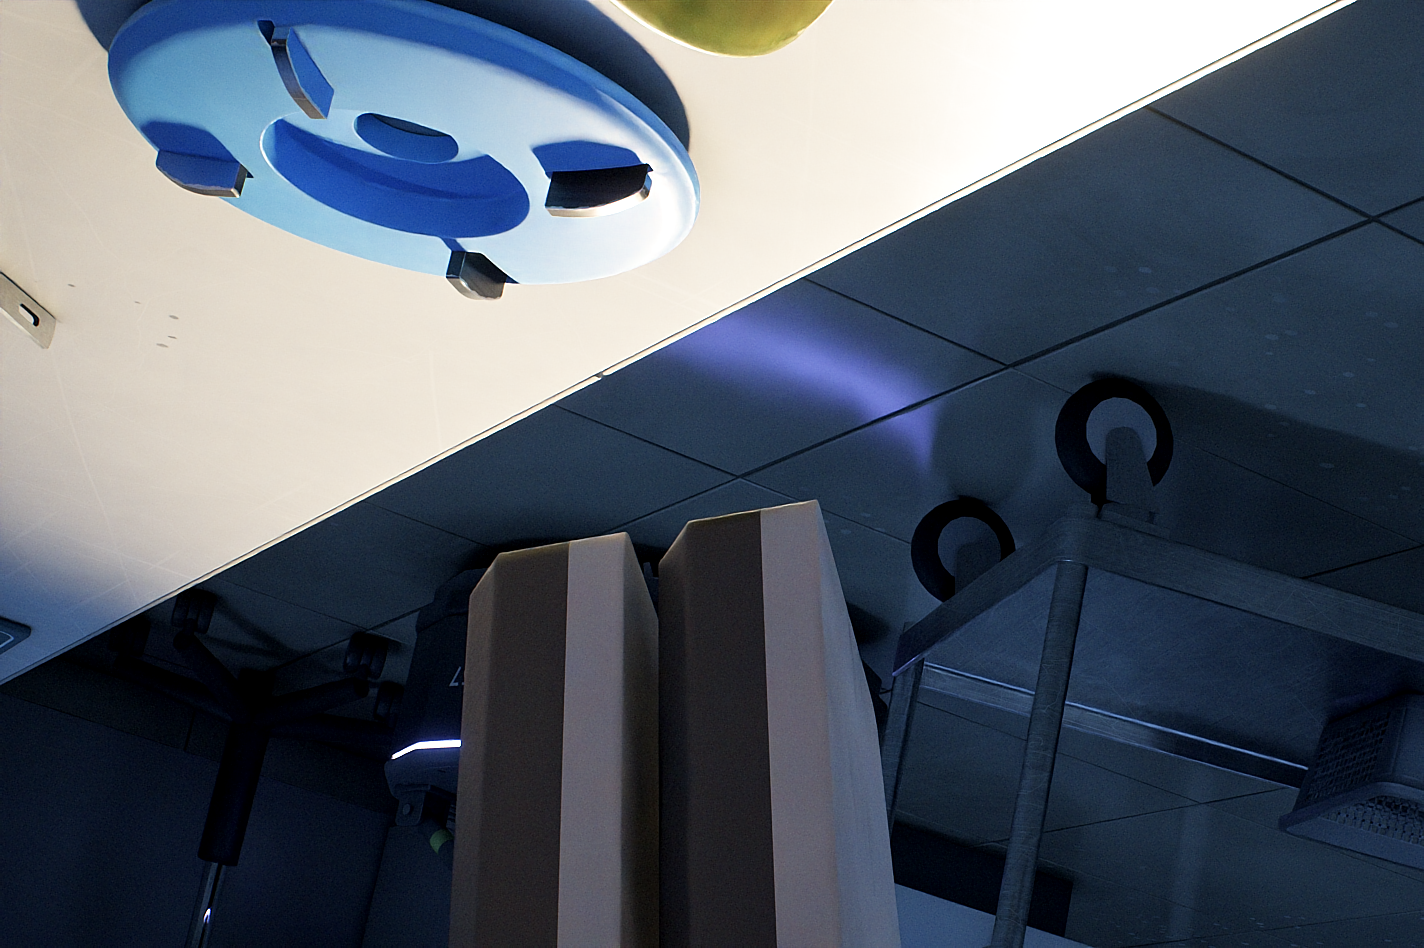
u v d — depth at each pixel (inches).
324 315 21.42
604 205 17.37
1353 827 110.29
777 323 99.60
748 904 5.66
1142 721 113.76
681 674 6.16
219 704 147.63
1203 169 83.81
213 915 145.01
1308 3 15.01
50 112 18.92
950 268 93.08
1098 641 105.54
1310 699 107.48
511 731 6.09
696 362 104.14
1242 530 110.15
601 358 21.27
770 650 6.14
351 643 143.95
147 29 16.87
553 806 5.92
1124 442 97.74
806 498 115.25
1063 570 95.46
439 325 21.22
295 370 22.60
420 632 128.89
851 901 5.85
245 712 146.50
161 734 162.63
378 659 144.11
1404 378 94.76
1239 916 167.48
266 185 18.31
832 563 6.61
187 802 163.17
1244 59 77.59
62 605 30.29
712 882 5.71
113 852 160.47
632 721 6.19
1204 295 91.61
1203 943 175.51
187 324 22.08
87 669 160.97
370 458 24.22
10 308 21.86
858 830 6.22
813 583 6.26
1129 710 112.72
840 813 5.92
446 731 123.32
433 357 21.83
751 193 18.27
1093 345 96.68
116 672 148.51
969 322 96.74
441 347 21.61
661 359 104.45
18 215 20.65
